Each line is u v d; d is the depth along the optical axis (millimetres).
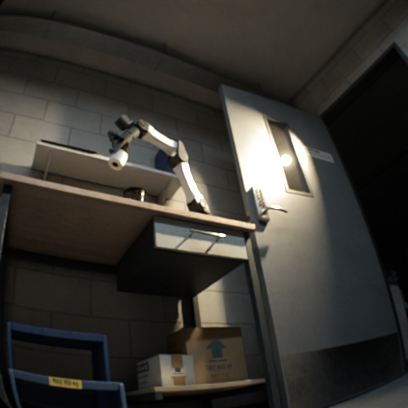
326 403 1345
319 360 1467
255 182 1936
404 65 2939
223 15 2334
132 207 1345
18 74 2108
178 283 1672
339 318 1660
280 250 1740
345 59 2602
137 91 2683
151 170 2008
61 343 1236
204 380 1332
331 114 2730
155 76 2728
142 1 2141
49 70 2292
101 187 2032
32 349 1333
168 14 2269
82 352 1467
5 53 2128
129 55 2368
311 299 1651
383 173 4536
